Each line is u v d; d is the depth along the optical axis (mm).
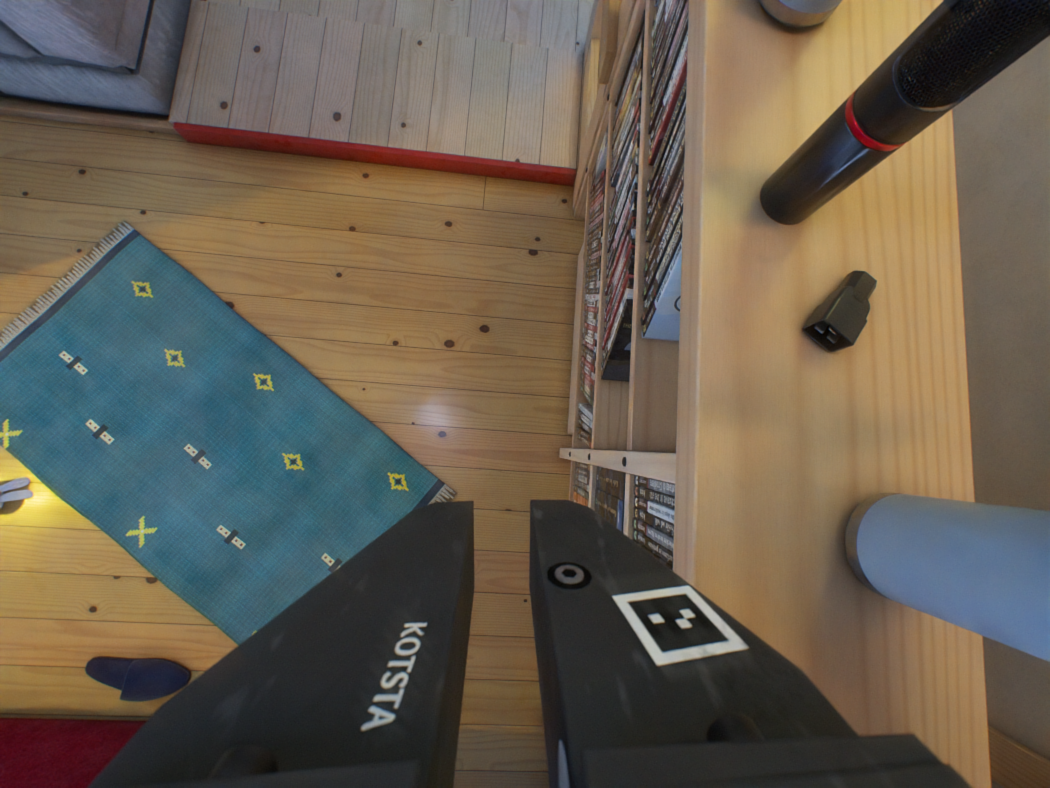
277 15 1297
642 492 523
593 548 87
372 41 1312
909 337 353
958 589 239
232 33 1279
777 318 346
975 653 326
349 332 1260
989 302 789
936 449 343
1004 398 754
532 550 102
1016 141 766
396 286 1287
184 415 1189
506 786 1148
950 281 363
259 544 1165
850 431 339
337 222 1296
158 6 1181
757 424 334
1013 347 746
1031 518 225
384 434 1226
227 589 1145
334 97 1280
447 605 68
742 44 374
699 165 362
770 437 333
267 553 1164
